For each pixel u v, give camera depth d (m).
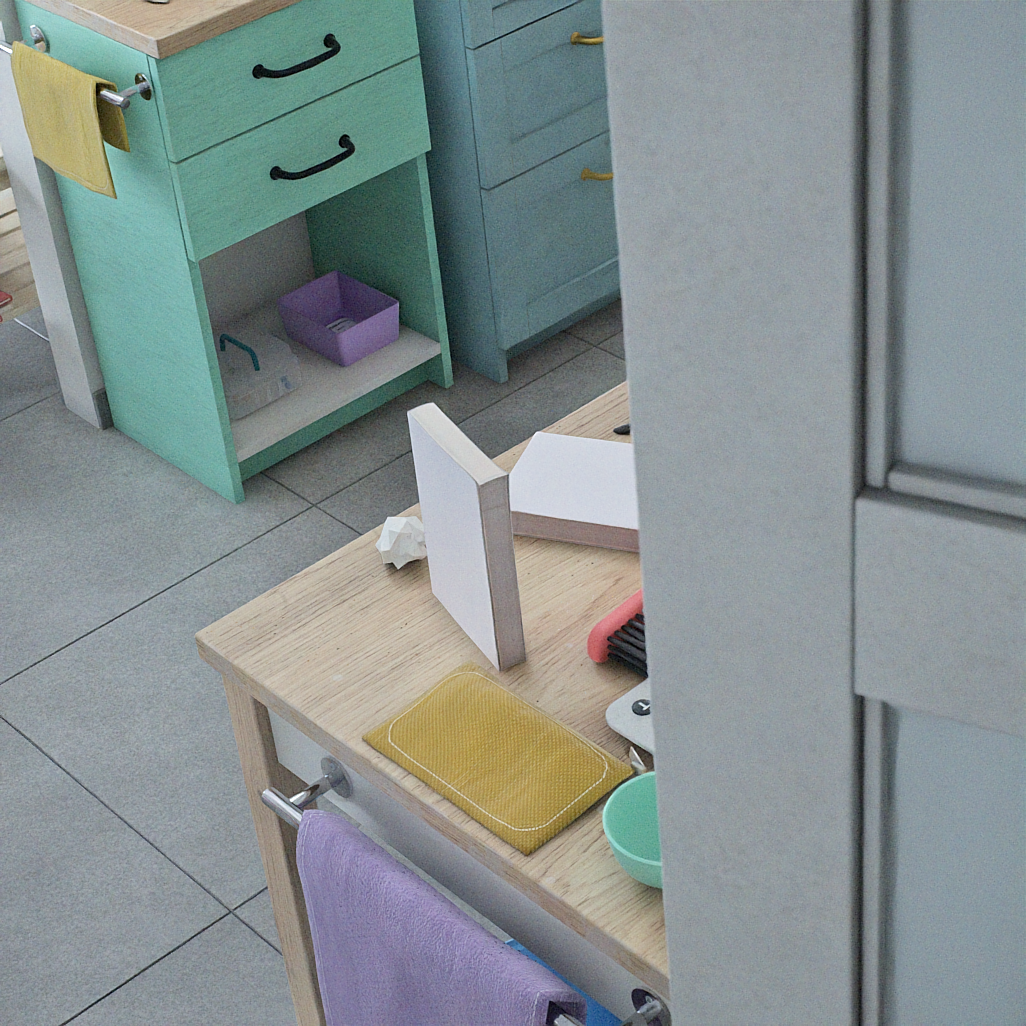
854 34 0.657
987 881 0.854
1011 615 0.753
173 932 2.637
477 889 1.717
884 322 0.720
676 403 0.770
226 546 3.279
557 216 3.499
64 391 3.620
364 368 3.491
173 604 3.173
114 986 2.575
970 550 0.745
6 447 3.562
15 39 3.194
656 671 0.851
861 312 0.721
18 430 3.601
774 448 0.760
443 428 1.753
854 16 0.654
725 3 0.671
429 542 1.846
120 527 3.346
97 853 2.762
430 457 1.763
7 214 3.893
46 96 3.058
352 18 3.122
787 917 0.896
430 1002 1.705
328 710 1.773
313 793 1.799
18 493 3.448
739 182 0.705
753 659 0.822
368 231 3.541
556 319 3.583
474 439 3.454
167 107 2.964
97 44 3.019
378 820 1.800
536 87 3.354
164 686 3.022
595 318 3.723
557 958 1.666
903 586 0.768
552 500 1.939
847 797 0.840
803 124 0.682
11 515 3.400
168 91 2.954
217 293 3.606
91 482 3.454
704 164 0.708
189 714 2.968
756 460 0.767
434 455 1.752
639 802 1.607
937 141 0.682
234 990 2.552
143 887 2.705
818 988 0.912
